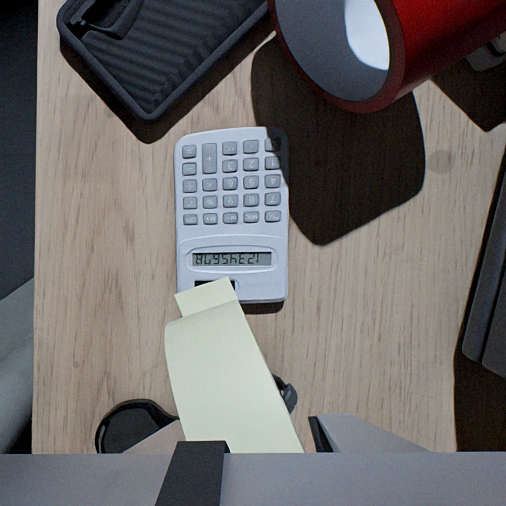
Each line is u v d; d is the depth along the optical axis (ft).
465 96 0.671
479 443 0.723
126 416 0.874
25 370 3.007
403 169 0.705
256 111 0.755
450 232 0.698
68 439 0.938
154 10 0.728
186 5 0.713
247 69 0.751
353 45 0.676
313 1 0.669
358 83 0.644
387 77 0.520
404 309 0.729
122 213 0.843
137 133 0.816
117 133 0.827
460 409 0.725
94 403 0.910
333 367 0.772
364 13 0.671
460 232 0.694
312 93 0.728
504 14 0.464
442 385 0.728
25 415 2.716
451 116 0.679
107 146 0.835
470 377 0.715
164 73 0.737
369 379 0.758
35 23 3.796
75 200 0.867
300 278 0.769
